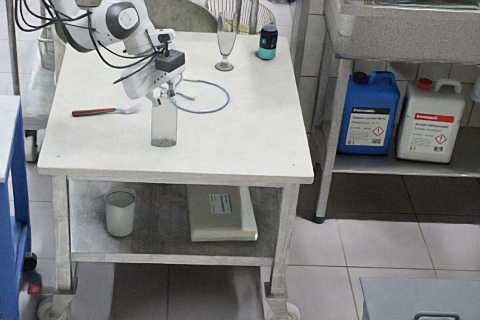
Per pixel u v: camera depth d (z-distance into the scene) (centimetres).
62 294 248.5
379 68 317.0
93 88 254.6
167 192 273.4
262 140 238.8
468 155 311.0
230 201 264.7
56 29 332.4
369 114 295.8
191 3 352.1
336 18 271.2
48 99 326.3
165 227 259.2
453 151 312.4
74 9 213.4
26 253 272.4
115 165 223.9
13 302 236.3
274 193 277.3
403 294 218.9
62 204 232.0
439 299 218.5
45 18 206.0
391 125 299.1
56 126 236.7
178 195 272.6
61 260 243.4
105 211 252.3
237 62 274.6
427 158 303.8
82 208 263.6
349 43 267.7
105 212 262.9
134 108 245.1
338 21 267.9
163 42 218.4
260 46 275.3
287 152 234.9
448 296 219.7
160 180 229.5
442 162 304.3
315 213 309.2
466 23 265.5
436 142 299.8
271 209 270.4
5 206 217.4
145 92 218.7
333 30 275.3
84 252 247.5
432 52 270.8
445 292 220.8
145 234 255.9
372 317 211.4
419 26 265.4
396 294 218.7
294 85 265.3
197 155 230.5
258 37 289.9
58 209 232.9
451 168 303.3
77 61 267.0
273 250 254.4
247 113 249.9
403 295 218.6
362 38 266.8
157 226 259.3
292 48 320.2
